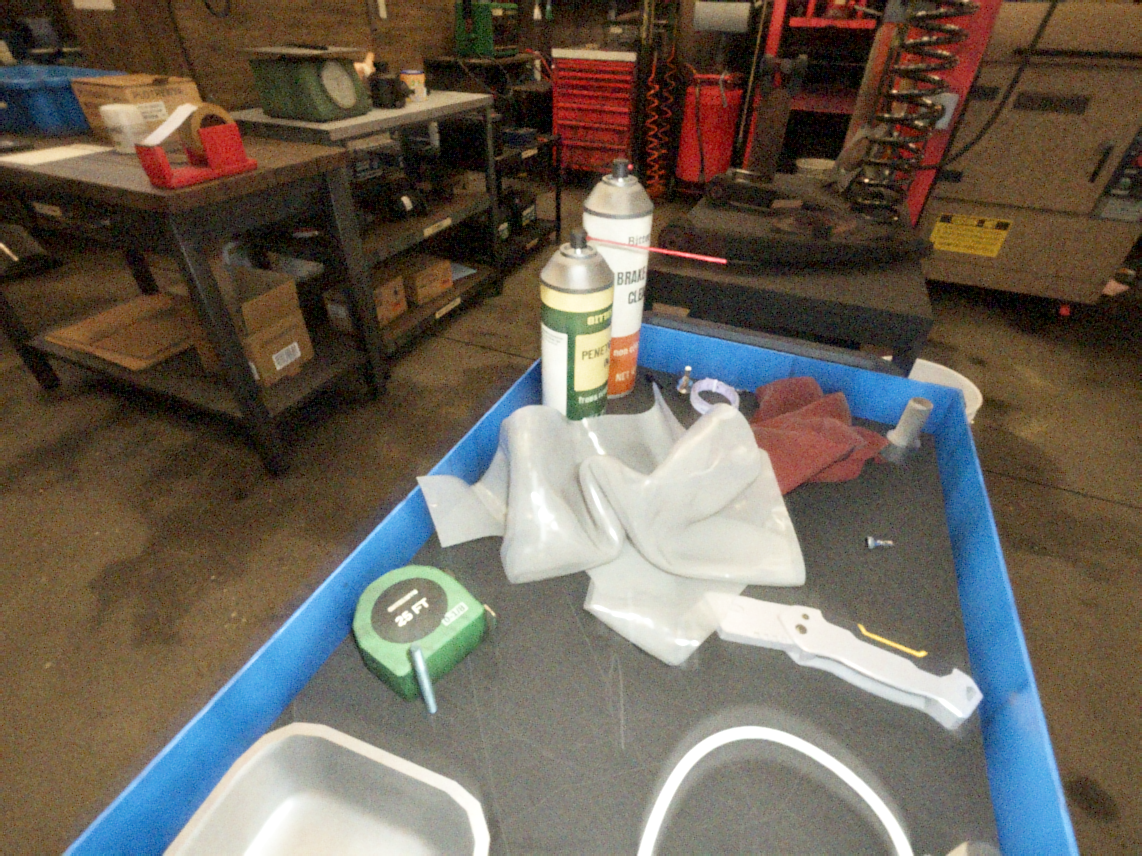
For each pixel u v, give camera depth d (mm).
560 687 354
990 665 349
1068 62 2181
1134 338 2595
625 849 286
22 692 1171
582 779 311
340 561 1463
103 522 1555
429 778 272
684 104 4337
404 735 328
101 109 1417
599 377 520
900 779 315
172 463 1759
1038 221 2493
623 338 572
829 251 938
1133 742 1134
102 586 1386
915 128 1128
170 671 1214
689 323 696
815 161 3963
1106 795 1055
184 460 1772
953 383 1606
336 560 1465
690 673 363
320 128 1622
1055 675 1247
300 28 1977
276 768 285
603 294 468
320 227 2123
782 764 320
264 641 1275
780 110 1321
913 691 338
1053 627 1346
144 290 2305
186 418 1950
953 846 290
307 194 1630
